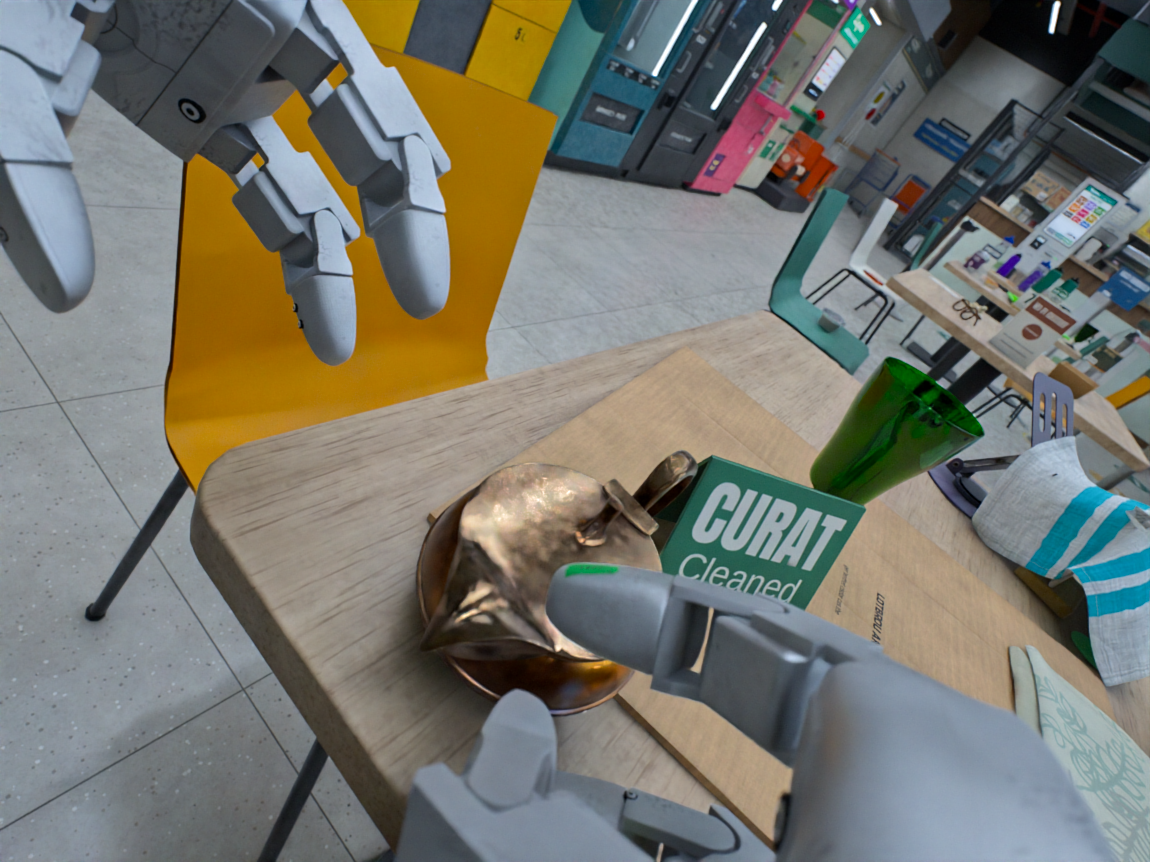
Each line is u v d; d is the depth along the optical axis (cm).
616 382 43.9
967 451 350.6
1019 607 49.4
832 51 569.7
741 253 436.9
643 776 22.7
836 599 36.6
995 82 1067.1
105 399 108.8
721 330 63.0
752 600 15.2
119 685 79.8
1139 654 46.1
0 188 14.4
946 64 1065.7
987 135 831.7
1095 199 567.8
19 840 65.7
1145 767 38.4
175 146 21.8
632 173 428.3
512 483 22.1
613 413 39.7
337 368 70.1
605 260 288.0
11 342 107.9
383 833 19.4
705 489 28.2
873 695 9.6
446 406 32.7
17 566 83.9
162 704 80.5
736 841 15.3
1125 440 147.8
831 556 32.1
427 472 28.5
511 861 8.5
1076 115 950.0
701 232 424.0
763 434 48.6
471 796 9.7
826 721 9.4
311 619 20.9
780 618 14.0
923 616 40.1
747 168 628.4
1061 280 628.3
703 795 23.3
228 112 20.4
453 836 8.9
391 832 19.1
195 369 56.7
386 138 19.6
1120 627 46.1
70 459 98.0
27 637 78.8
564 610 15.9
